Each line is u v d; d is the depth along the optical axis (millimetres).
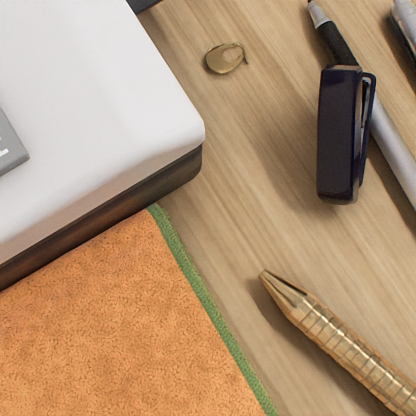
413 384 347
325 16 389
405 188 370
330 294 368
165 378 352
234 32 397
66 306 353
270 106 388
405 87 390
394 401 343
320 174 357
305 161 382
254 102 388
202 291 361
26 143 287
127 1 345
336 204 364
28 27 297
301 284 369
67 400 350
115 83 294
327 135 350
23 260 325
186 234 374
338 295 368
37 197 283
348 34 397
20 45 295
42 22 298
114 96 292
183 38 396
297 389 358
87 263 348
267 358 361
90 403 349
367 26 398
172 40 396
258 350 362
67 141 287
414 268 371
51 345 354
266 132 385
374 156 383
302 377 359
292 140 384
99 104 290
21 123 289
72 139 287
